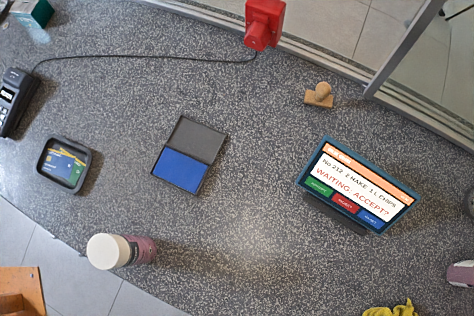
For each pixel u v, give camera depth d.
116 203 0.691
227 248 0.668
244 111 0.731
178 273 0.657
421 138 0.713
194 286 0.652
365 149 0.709
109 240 0.463
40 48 0.788
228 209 0.686
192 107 0.735
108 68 0.763
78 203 0.691
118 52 0.773
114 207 0.689
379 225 0.630
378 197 0.594
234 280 0.654
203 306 0.642
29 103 0.750
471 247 0.652
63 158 0.709
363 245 0.664
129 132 0.725
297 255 0.662
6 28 0.813
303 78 0.748
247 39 0.645
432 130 0.708
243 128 0.723
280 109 0.731
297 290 0.647
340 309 0.635
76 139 0.724
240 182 0.697
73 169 0.704
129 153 0.715
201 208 0.687
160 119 0.731
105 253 0.459
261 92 0.741
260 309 0.639
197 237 0.674
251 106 0.734
